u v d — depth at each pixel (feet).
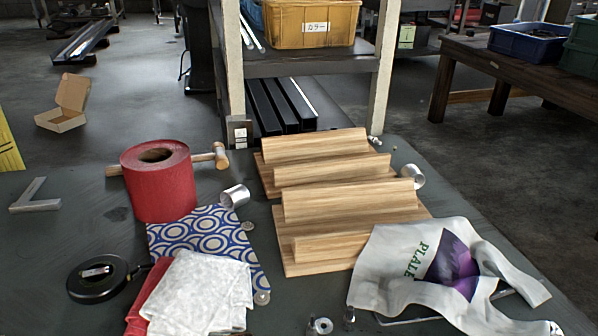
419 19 18.955
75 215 2.828
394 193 2.858
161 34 17.087
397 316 2.120
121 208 2.910
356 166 3.187
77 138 8.270
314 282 2.321
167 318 1.879
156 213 2.696
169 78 11.836
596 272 5.147
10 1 20.091
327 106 5.638
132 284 2.280
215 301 1.993
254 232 2.704
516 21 13.971
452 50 8.225
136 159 2.676
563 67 6.296
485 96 9.654
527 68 6.401
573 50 6.099
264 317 2.100
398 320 2.075
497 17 13.337
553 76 6.020
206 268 2.114
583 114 5.632
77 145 7.996
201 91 10.645
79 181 3.217
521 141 8.529
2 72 12.129
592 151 8.182
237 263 2.230
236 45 3.457
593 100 5.461
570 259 5.356
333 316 2.114
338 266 2.382
